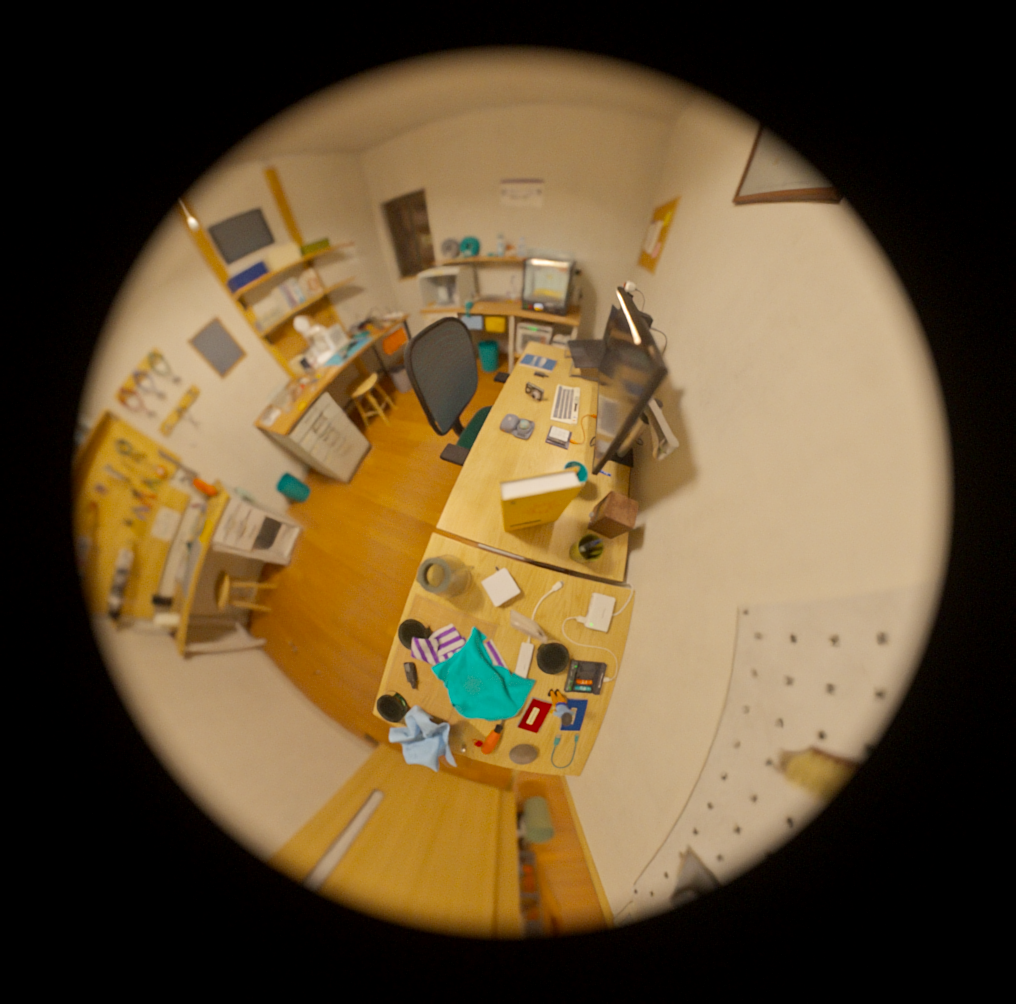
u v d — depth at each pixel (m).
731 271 0.192
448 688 0.370
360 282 1.184
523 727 0.336
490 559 0.536
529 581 0.513
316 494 1.394
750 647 0.130
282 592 1.013
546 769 0.277
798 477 0.132
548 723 0.346
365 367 1.755
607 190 0.531
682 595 0.320
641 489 0.645
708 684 0.168
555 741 0.315
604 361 0.613
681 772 0.100
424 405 0.700
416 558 1.223
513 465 0.684
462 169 0.511
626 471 0.684
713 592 0.246
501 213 0.859
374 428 1.696
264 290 0.493
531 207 0.779
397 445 1.603
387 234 1.015
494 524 0.598
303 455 1.110
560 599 0.493
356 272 1.079
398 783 0.418
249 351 0.622
